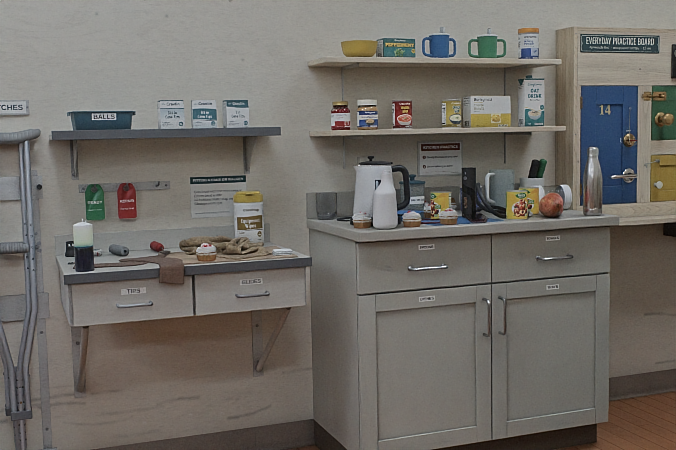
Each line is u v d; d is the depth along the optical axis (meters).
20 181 3.027
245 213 3.189
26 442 3.003
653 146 3.822
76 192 3.125
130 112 3.012
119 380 3.235
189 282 2.800
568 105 3.695
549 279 3.245
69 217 3.124
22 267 3.084
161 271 2.743
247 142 3.293
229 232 3.315
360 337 2.999
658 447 3.406
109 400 3.229
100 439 3.230
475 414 3.193
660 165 3.852
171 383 3.304
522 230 3.140
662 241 4.045
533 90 3.561
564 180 3.751
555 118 3.787
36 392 3.136
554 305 3.271
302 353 3.477
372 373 3.027
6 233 3.056
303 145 3.404
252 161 3.339
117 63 3.136
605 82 3.707
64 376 3.165
